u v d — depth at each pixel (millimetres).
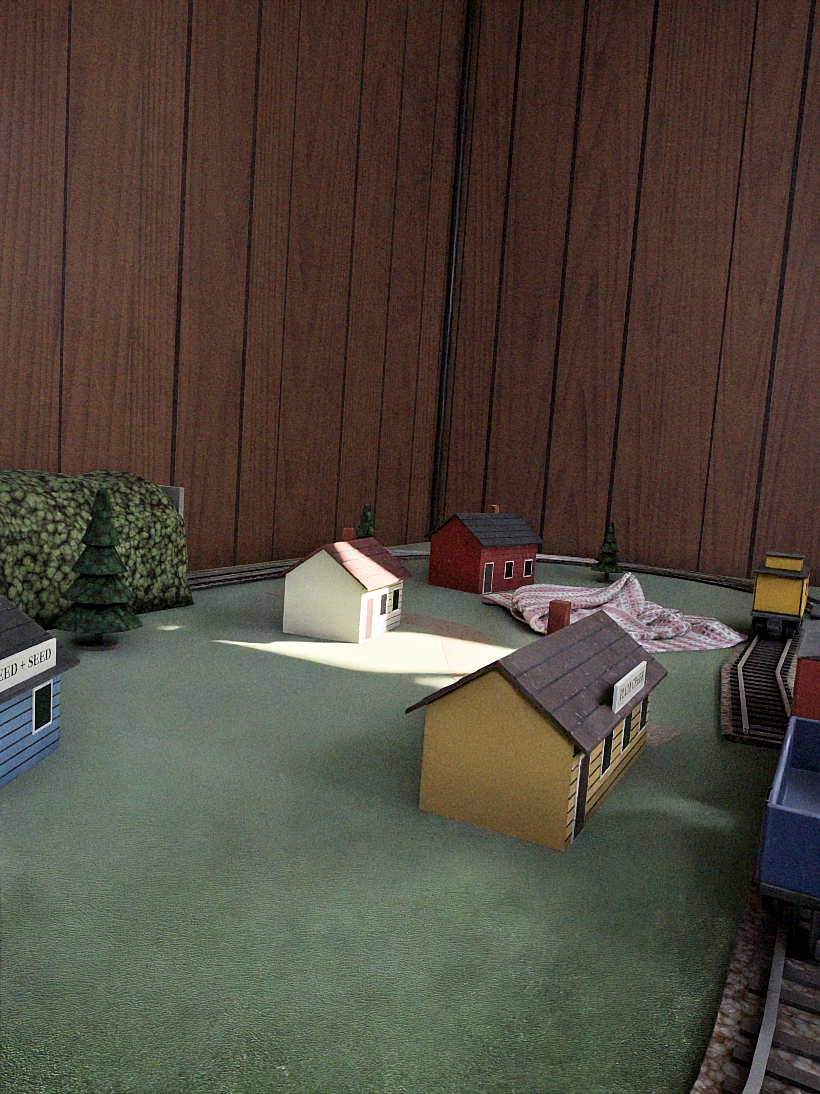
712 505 1727
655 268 1750
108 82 1060
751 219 1657
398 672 751
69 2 998
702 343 1716
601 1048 279
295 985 301
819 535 1635
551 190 1845
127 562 908
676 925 359
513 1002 300
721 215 1682
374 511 1783
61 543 839
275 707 624
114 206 1091
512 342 1911
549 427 1883
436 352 1956
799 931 347
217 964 310
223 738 550
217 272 1275
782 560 988
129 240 1119
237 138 1281
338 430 1623
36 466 1031
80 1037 267
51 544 830
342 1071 260
